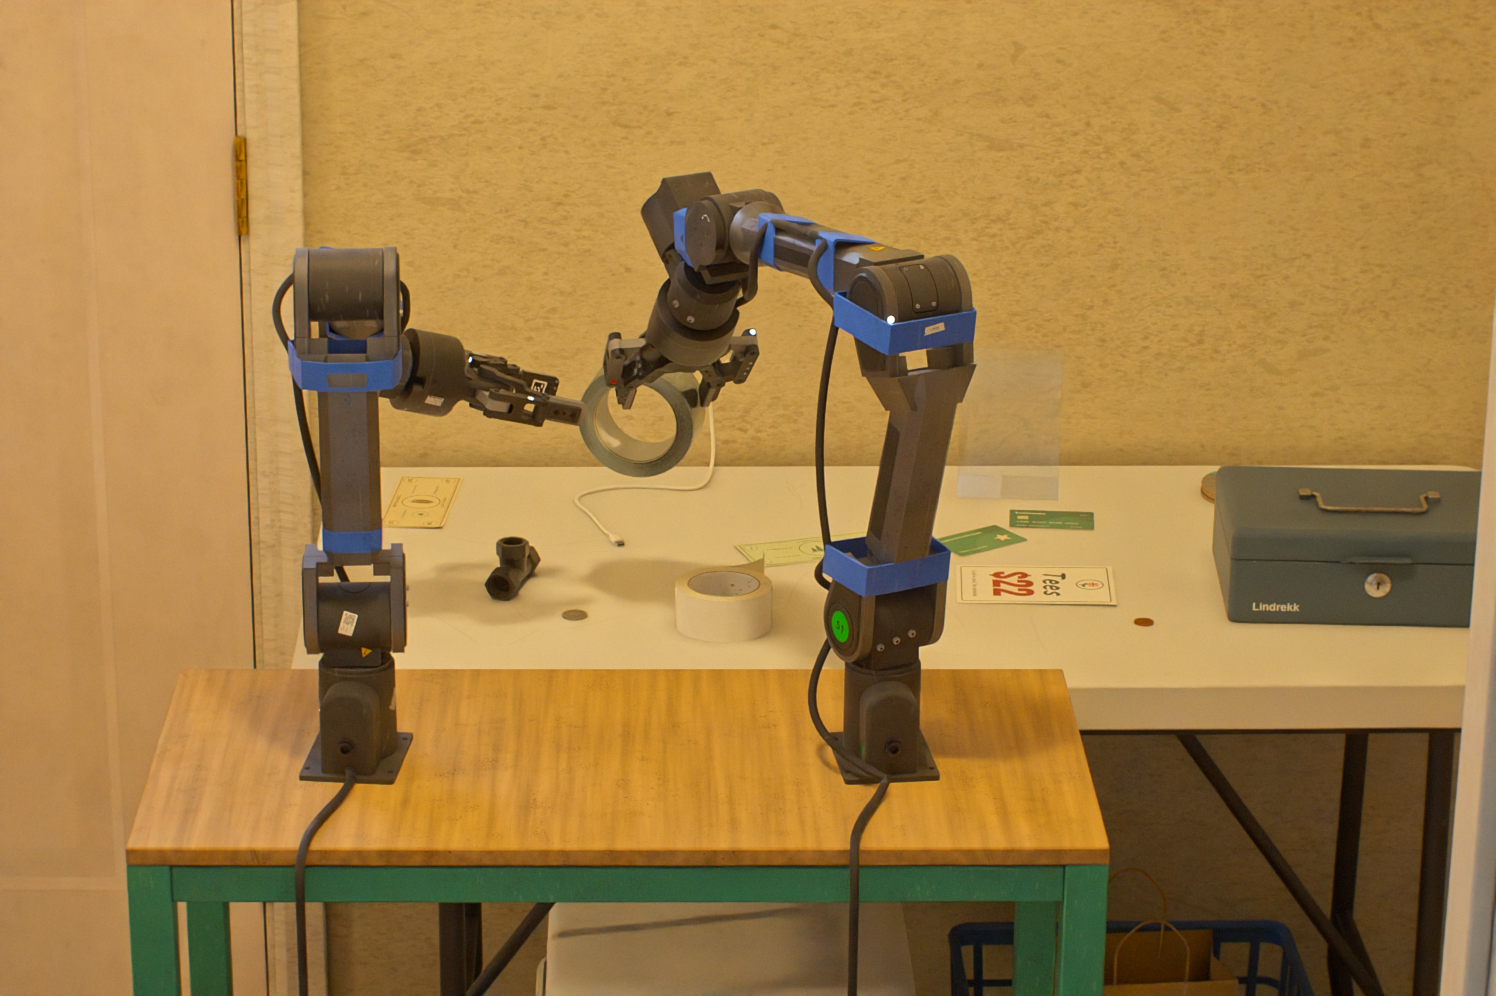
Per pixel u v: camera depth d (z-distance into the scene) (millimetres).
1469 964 1570
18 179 3915
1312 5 3896
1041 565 3748
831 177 3940
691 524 3850
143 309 3965
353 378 3043
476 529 3830
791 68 3900
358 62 3883
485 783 3150
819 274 3127
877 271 3025
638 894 3049
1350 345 4020
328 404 3052
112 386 3992
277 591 4063
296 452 4005
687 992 3757
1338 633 3583
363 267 3051
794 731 3259
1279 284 3995
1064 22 3893
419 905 4202
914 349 3034
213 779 3151
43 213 3928
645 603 3641
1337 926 4111
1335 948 3888
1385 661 3518
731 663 3500
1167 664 3507
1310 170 3954
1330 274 3993
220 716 3277
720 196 3264
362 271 3050
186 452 4019
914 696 3179
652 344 3402
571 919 3902
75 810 4154
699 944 3851
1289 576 3587
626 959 3818
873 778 3155
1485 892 1559
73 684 4105
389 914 4205
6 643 4086
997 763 3198
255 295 3953
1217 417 4042
